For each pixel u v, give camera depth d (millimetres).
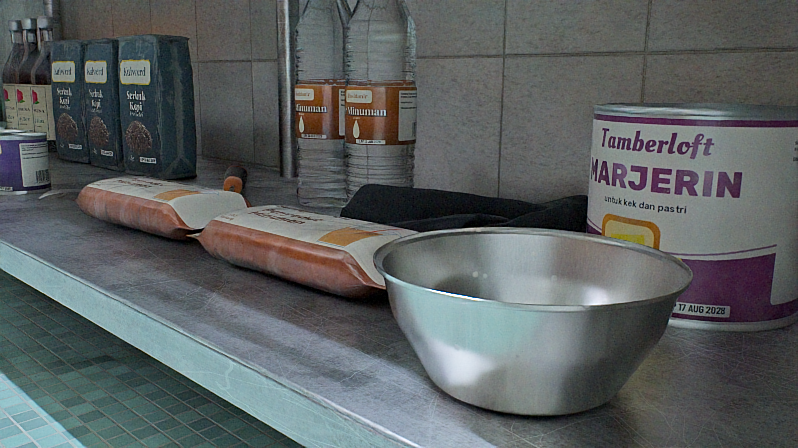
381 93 820
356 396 375
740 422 354
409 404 367
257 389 417
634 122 488
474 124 997
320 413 375
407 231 566
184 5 1504
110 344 984
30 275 679
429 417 353
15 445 714
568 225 664
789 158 464
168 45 1124
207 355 454
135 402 809
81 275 598
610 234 516
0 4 2292
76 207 909
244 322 487
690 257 478
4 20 2286
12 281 1280
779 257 478
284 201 975
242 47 1374
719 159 461
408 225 695
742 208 465
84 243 713
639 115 484
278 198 999
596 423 350
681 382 400
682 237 477
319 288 539
